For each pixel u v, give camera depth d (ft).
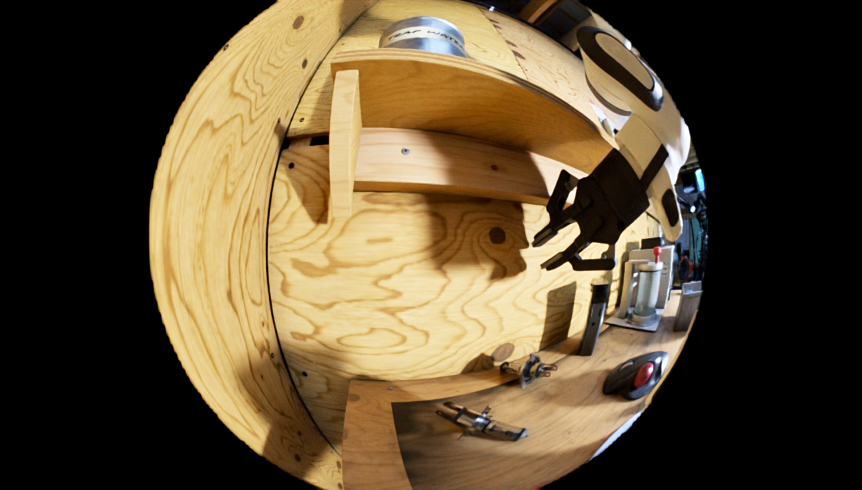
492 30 1.075
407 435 0.348
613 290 1.076
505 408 0.454
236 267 0.404
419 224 0.777
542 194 0.763
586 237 0.547
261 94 0.349
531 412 0.385
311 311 0.662
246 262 0.472
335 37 0.673
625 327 0.684
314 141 0.784
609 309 1.059
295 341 0.628
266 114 0.447
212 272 0.266
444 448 0.283
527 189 0.746
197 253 0.201
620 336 0.620
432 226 0.786
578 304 0.947
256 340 0.430
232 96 0.192
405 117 0.591
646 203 0.305
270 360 0.476
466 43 0.945
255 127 0.407
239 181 0.401
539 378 0.537
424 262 0.770
